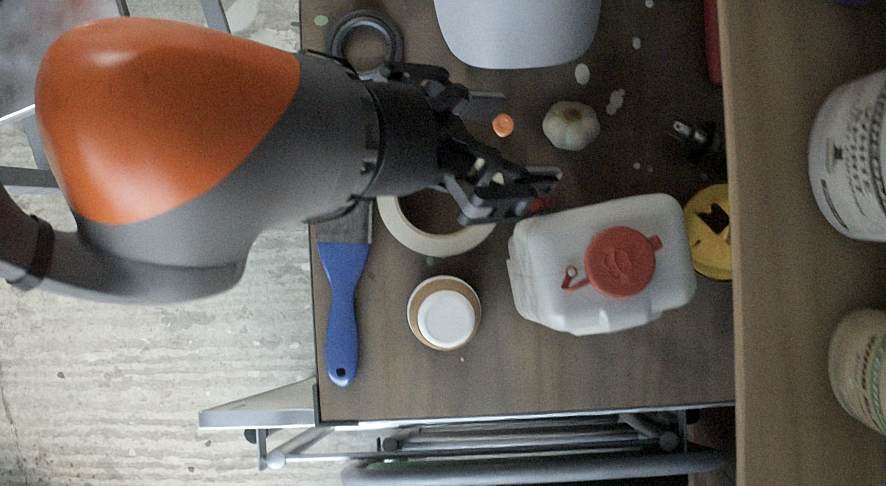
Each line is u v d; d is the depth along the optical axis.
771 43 0.627
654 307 0.927
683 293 0.925
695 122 1.086
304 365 2.006
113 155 0.608
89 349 2.014
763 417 0.632
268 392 1.563
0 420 2.022
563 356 1.094
